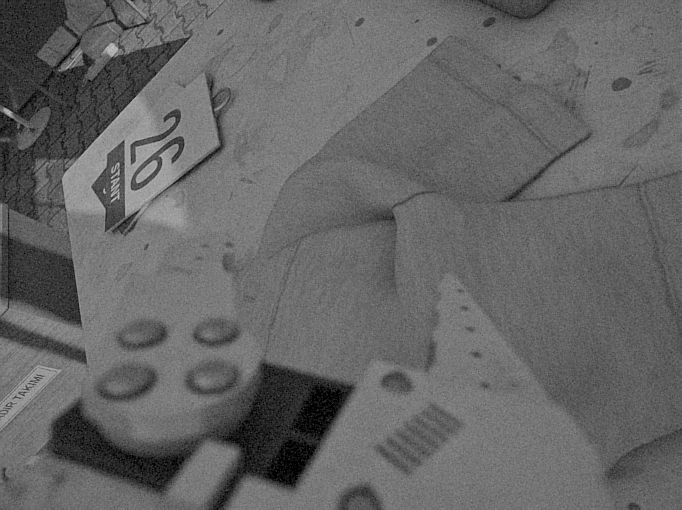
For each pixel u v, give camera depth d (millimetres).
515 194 250
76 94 2936
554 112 248
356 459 52
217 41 512
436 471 52
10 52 3131
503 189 250
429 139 291
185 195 420
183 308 72
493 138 259
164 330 67
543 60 276
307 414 69
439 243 219
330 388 69
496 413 61
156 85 549
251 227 354
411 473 51
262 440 59
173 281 79
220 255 119
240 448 58
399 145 301
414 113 307
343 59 379
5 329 1192
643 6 256
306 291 277
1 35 2864
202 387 55
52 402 1430
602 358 183
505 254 224
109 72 2786
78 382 1426
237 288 335
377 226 265
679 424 166
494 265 222
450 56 309
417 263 221
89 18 3223
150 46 2604
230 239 132
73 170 576
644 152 224
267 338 288
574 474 53
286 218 324
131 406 52
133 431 52
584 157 239
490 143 259
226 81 465
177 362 60
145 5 2926
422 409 61
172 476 53
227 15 525
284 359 273
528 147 251
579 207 222
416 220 222
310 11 436
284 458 62
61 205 2362
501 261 223
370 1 392
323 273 274
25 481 52
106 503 51
